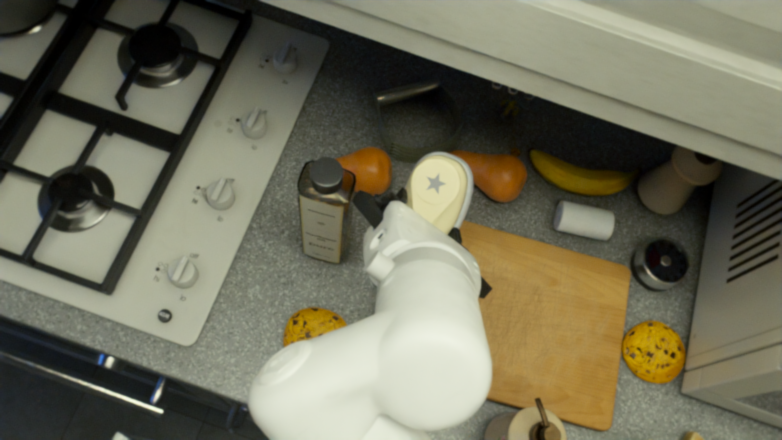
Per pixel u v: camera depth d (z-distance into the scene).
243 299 0.906
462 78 1.071
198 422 1.694
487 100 1.060
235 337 0.887
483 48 0.529
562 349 0.903
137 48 0.995
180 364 0.867
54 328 0.868
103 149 0.958
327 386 0.398
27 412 1.662
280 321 0.900
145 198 0.938
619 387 0.914
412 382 0.393
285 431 0.404
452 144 1.007
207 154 0.972
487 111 1.053
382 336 0.403
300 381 0.404
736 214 0.922
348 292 0.924
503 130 1.043
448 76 1.069
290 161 0.988
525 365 0.890
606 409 0.879
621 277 0.950
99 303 0.879
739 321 0.819
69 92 0.986
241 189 0.957
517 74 0.550
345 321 0.909
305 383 0.402
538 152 1.005
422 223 0.582
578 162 1.036
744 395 0.826
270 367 0.426
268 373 0.419
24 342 1.722
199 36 1.043
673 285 0.943
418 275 0.458
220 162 0.969
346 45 1.071
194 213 0.937
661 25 0.459
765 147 0.524
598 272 0.949
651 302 0.964
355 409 0.404
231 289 0.909
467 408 0.399
